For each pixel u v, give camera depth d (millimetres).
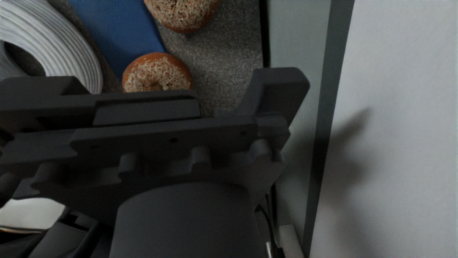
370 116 104
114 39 279
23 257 150
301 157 239
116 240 59
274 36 265
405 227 95
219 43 289
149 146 52
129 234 56
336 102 136
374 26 92
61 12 261
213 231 55
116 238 60
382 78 92
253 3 262
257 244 63
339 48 121
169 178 57
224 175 63
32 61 295
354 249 148
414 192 86
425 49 71
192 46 290
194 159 53
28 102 50
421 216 85
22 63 296
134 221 58
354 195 134
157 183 58
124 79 279
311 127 189
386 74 89
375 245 121
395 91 86
